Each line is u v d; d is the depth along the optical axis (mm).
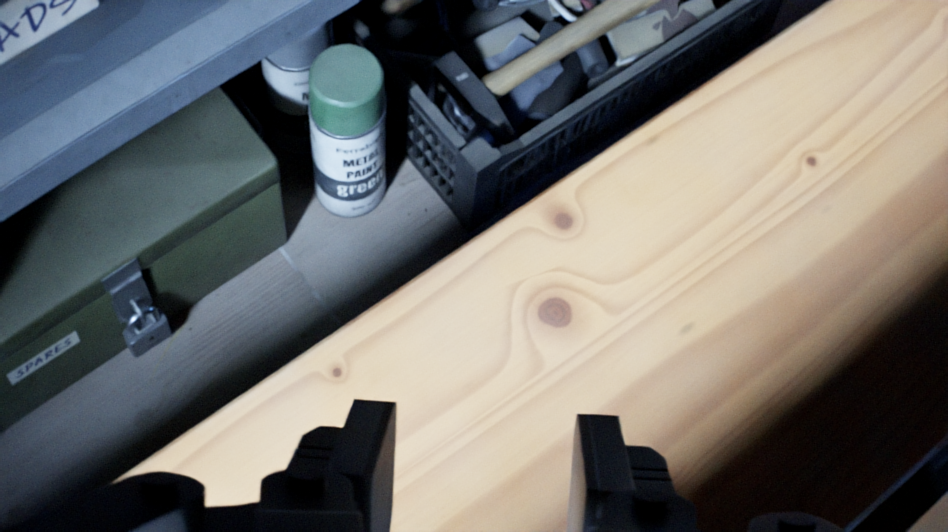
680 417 756
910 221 818
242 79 1300
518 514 727
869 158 835
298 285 1236
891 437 757
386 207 1274
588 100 1215
